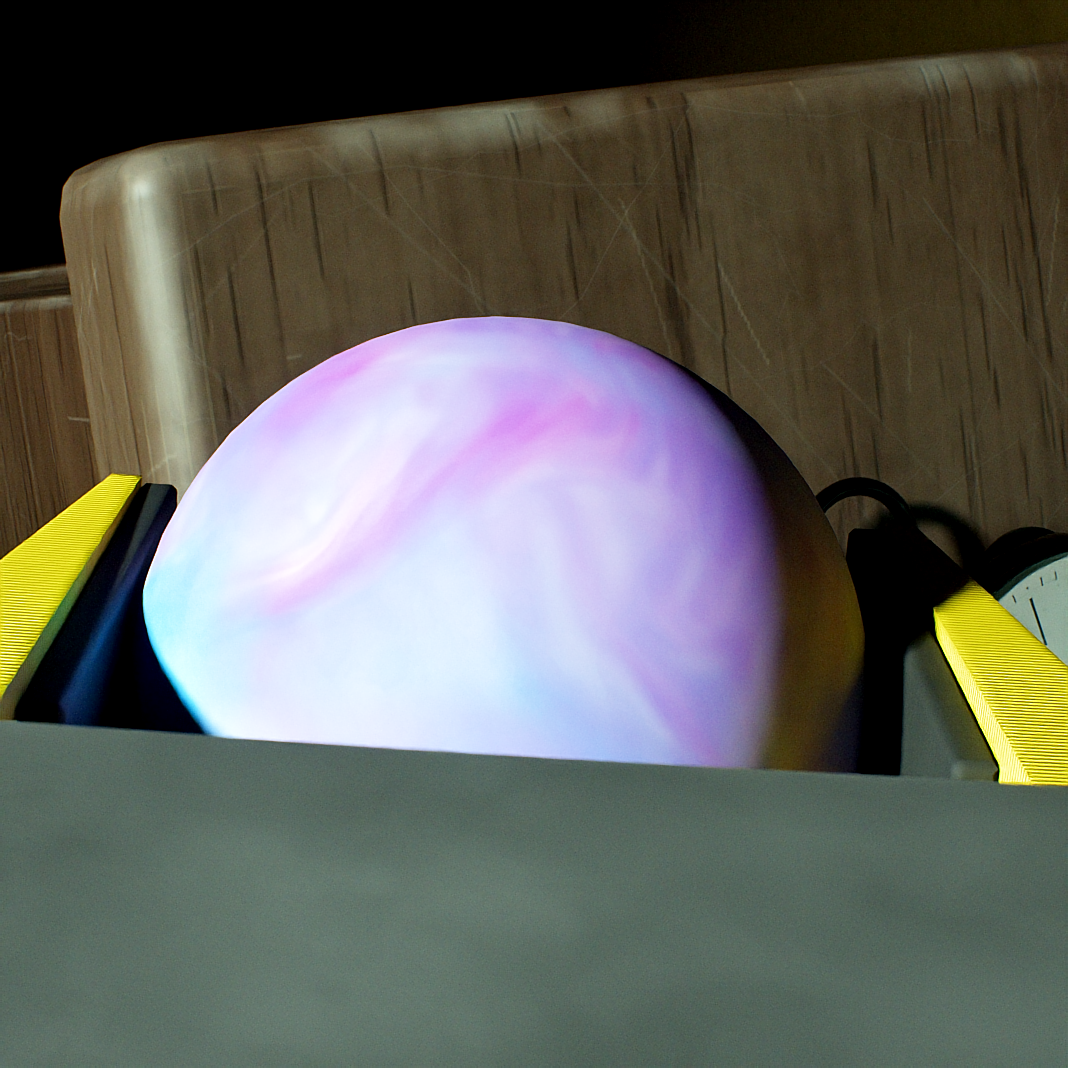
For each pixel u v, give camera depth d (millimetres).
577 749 92
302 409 101
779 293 226
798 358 227
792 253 226
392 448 96
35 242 1011
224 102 1047
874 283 231
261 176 200
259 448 101
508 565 93
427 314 208
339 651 93
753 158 223
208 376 199
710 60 975
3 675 89
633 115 217
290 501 97
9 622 96
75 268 213
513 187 211
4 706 88
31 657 93
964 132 235
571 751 92
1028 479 242
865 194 230
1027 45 244
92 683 97
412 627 92
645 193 218
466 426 96
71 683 93
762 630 96
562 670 92
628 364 102
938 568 114
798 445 228
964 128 235
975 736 94
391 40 1084
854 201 229
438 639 92
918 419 235
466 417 97
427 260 208
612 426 97
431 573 93
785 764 97
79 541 108
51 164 1011
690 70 991
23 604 98
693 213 220
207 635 97
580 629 92
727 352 223
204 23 1040
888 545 119
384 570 93
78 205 209
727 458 100
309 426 99
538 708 92
